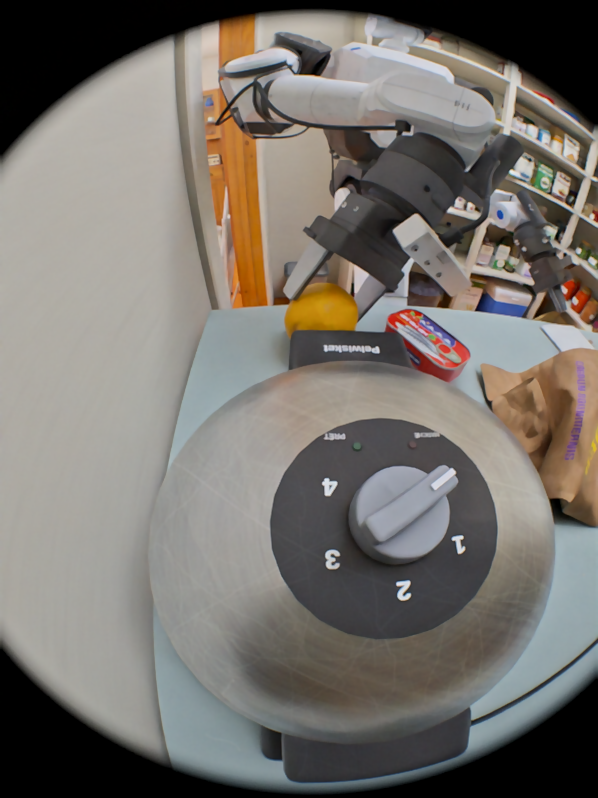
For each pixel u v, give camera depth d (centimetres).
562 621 12.2
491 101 27.8
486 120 11.7
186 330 32.5
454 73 56.0
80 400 13.5
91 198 11.2
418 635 7.0
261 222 105.3
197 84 16.4
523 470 11.0
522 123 61.9
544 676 9.1
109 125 9.2
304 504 9.8
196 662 6.9
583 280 123.7
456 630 6.9
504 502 10.0
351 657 6.7
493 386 27.5
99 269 14.3
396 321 31.0
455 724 5.1
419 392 13.8
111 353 17.0
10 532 6.5
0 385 7.1
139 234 18.7
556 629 11.9
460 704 5.2
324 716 5.2
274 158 110.7
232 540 9.3
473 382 29.0
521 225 43.0
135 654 12.1
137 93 9.7
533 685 8.9
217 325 34.1
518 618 6.8
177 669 11.8
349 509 9.4
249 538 9.3
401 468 9.5
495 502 10.0
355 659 6.6
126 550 16.1
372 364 15.7
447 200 19.2
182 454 13.0
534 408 20.9
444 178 17.3
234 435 12.2
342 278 162.2
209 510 10.0
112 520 15.3
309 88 16.0
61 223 9.3
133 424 20.1
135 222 17.6
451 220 141.1
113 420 17.2
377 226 21.4
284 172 118.2
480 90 25.4
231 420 12.8
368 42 40.1
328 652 6.8
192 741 7.5
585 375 18.8
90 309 14.0
